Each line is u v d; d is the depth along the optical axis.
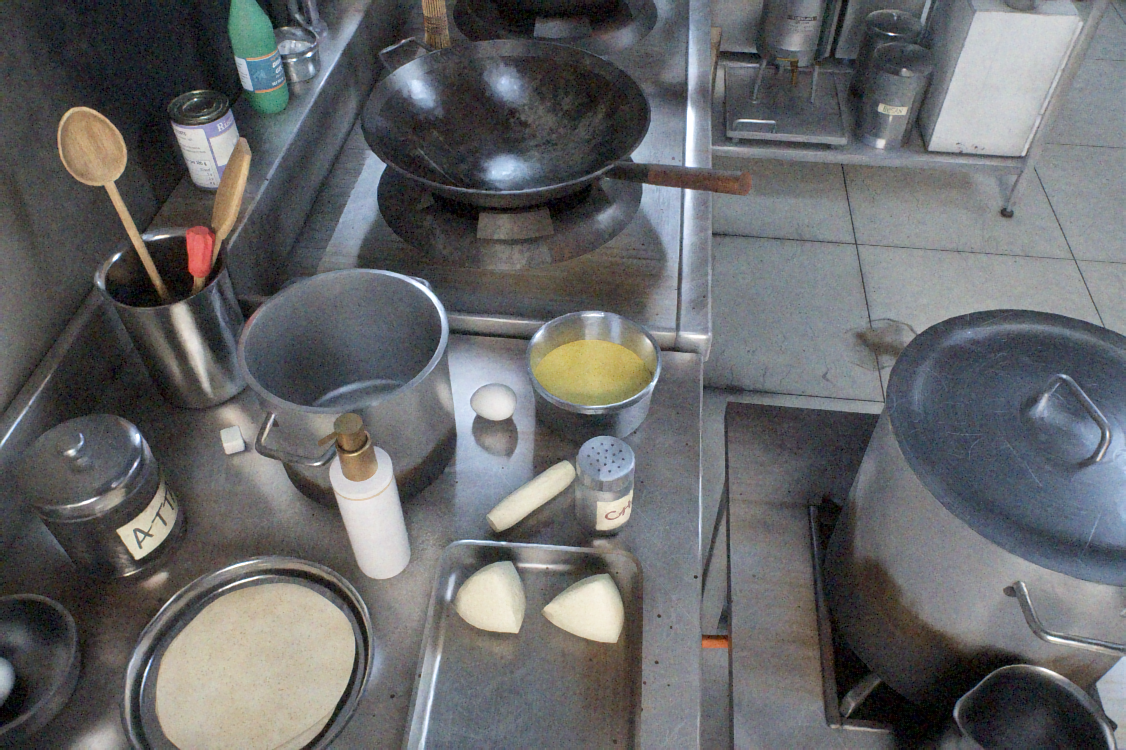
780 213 2.610
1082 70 3.202
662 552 0.900
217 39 1.302
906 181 2.725
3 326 0.908
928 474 0.682
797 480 1.062
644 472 0.969
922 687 0.808
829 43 2.882
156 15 1.138
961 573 0.689
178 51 1.198
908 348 0.775
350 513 0.796
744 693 0.883
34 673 0.808
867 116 2.505
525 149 1.357
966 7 2.294
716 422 2.062
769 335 2.260
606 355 1.042
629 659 0.818
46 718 0.749
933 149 2.515
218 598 0.850
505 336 1.132
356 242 1.237
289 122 1.309
